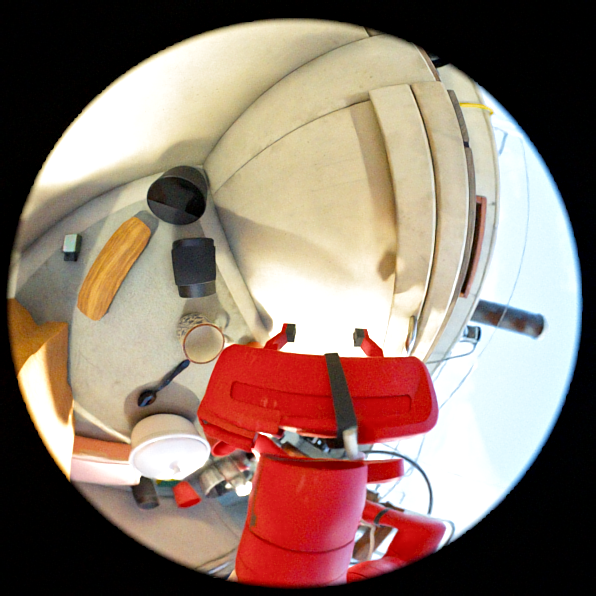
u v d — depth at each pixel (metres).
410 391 0.083
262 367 0.117
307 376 0.108
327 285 0.219
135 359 0.190
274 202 0.185
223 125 0.115
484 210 0.187
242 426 0.078
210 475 0.281
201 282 0.225
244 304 0.398
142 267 0.189
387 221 0.118
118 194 0.108
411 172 0.067
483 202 0.176
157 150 0.095
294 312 0.317
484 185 0.142
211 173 0.214
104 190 0.079
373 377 0.100
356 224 0.141
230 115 0.098
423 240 0.093
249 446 0.073
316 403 0.092
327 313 0.254
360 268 0.169
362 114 0.058
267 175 0.161
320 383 0.103
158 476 0.103
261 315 0.438
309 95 0.060
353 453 0.053
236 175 0.188
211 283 0.248
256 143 0.132
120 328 0.165
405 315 0.143
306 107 0.073
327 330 0.281
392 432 0.057
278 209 0.189
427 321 0.126
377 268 0.155
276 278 0.288
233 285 0.361
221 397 0.094
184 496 0.158
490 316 0.864
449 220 0.068
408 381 0.091
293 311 0.317
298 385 0.103
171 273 0.238
